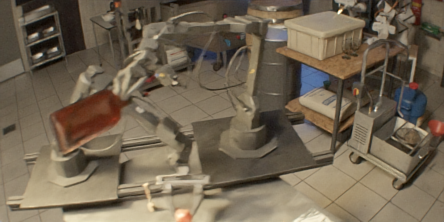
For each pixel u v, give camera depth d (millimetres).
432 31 3466
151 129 961
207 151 1203
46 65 4899
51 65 4865
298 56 2519
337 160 2579
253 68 1094
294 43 2591
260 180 1129
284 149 1189
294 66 2982
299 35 2511
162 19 3662
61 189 1045
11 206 984
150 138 1299
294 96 3152
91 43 5355
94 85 894
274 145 1197
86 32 5213
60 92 3945
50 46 4889
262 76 3062
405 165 2083
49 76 4469
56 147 1031
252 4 3439
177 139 972
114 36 5573
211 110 3332
